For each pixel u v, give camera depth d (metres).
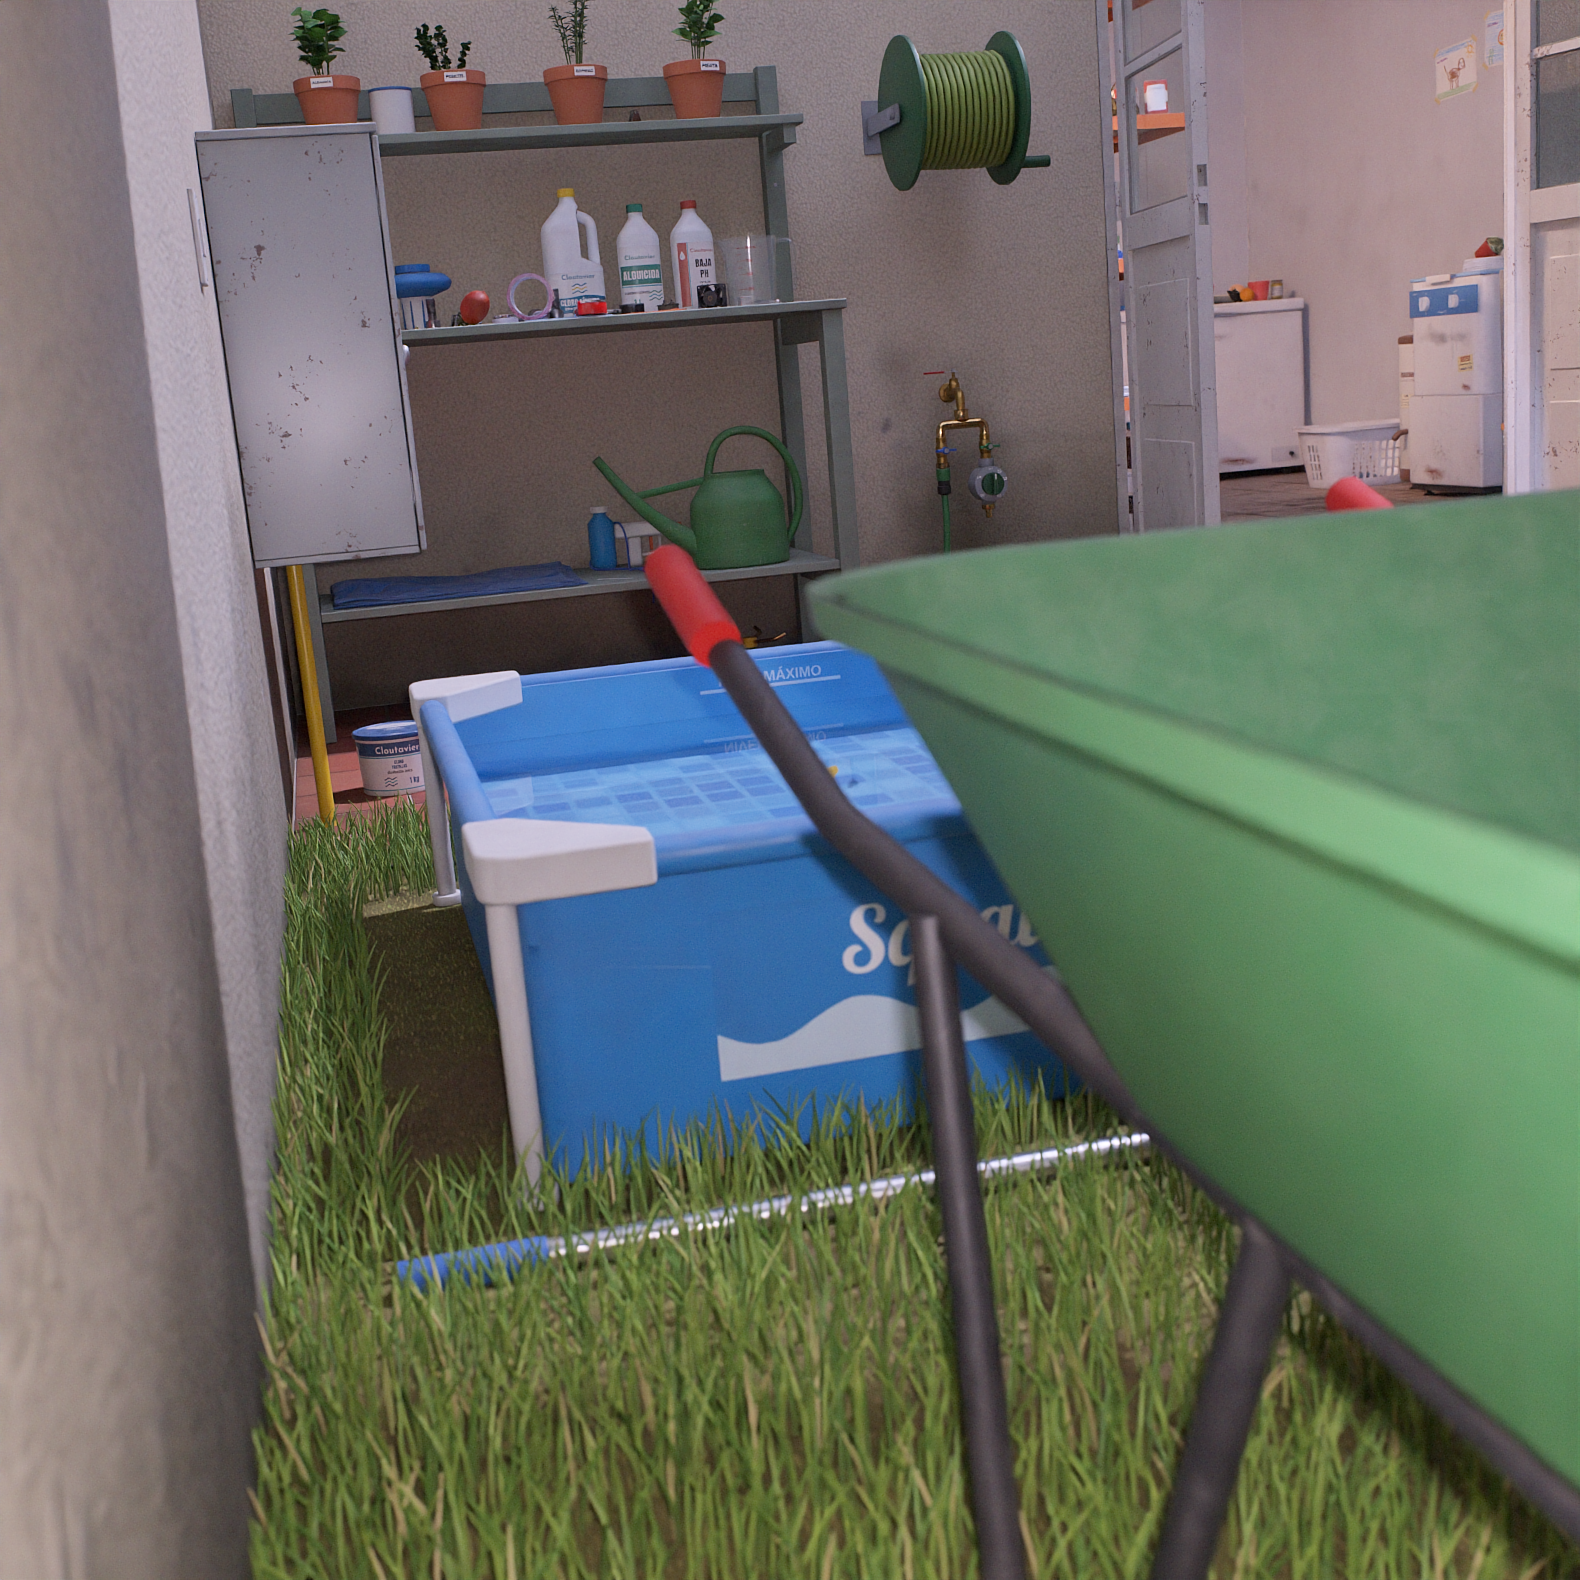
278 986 2.107
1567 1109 0.378
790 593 4.582
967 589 0.883
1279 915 0.476
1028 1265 1.287
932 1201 1.536
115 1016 0.813
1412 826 0.349
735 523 4.089
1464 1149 0.443
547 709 2.549
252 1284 1.297
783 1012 1.633
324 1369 1.241
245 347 2.899
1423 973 0.410
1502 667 0.925
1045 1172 1.549
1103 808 0.571
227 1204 1.196
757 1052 1.634
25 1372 0.539
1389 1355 0.612
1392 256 8.641
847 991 1.644
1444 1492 1.096
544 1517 1.079
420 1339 1.335
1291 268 9.527
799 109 4.371
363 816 2.974
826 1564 1.006
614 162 4.293
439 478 4.329
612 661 4.507
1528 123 4.766
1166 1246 1.374
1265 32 9.475
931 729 0.733
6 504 0.704
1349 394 9.150
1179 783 0.449
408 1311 1.381
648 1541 1.112
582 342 4.350
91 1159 0.702
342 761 3.715
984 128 4.162
